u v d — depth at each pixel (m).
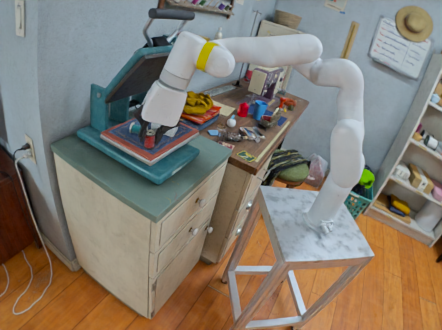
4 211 0.926
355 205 2.084
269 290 0.869
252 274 1.379
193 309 1.228
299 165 1.709
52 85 0.717
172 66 0.586
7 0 0.588
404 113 2.069
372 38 1.938
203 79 1.670
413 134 1.834
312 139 2.616
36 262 1.151
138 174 0.780
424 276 1.693
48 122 0.766
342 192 0.814
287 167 1.618
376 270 1.694
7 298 0.920
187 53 0.568
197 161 0.914
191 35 0.554
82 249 1.054
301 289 1.466
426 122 1.956
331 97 2.353
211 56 0.577
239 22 1.736
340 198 0.826
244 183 1.126
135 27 0.933
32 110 0.735
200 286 1.356
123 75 0.619
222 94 1.717
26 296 0.971
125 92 0.701
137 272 0.873
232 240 1.487
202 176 0.851
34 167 0.903
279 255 0.801
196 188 0.861
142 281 0.889
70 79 0.776
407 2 1.638
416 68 1.841
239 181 1.129
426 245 2.057
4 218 0.934
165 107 0.646
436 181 2.058
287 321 1.128
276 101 1.881
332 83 0.687
